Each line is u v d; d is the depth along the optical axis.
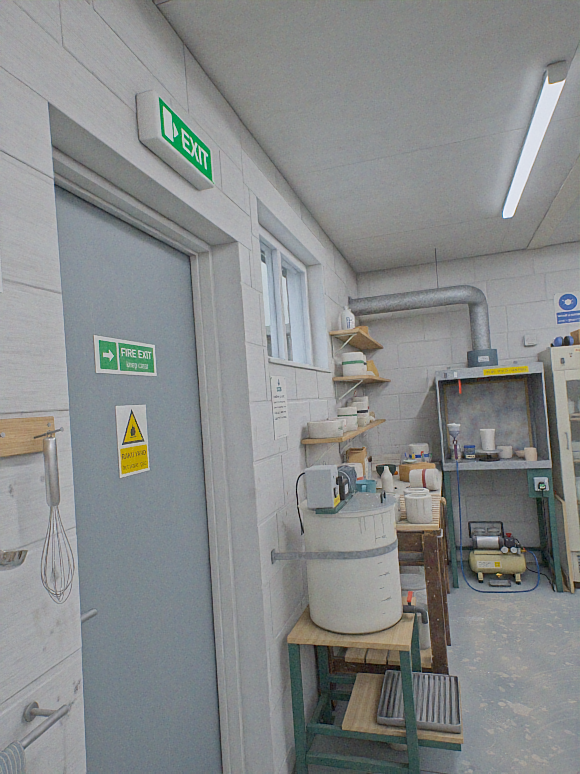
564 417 3.753
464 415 4.341
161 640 1.602
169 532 1.689
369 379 3.672
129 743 1.424
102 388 1.415
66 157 1.238
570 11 1.651
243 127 2.115
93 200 1.410
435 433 4.557
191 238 1.832
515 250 4.393
